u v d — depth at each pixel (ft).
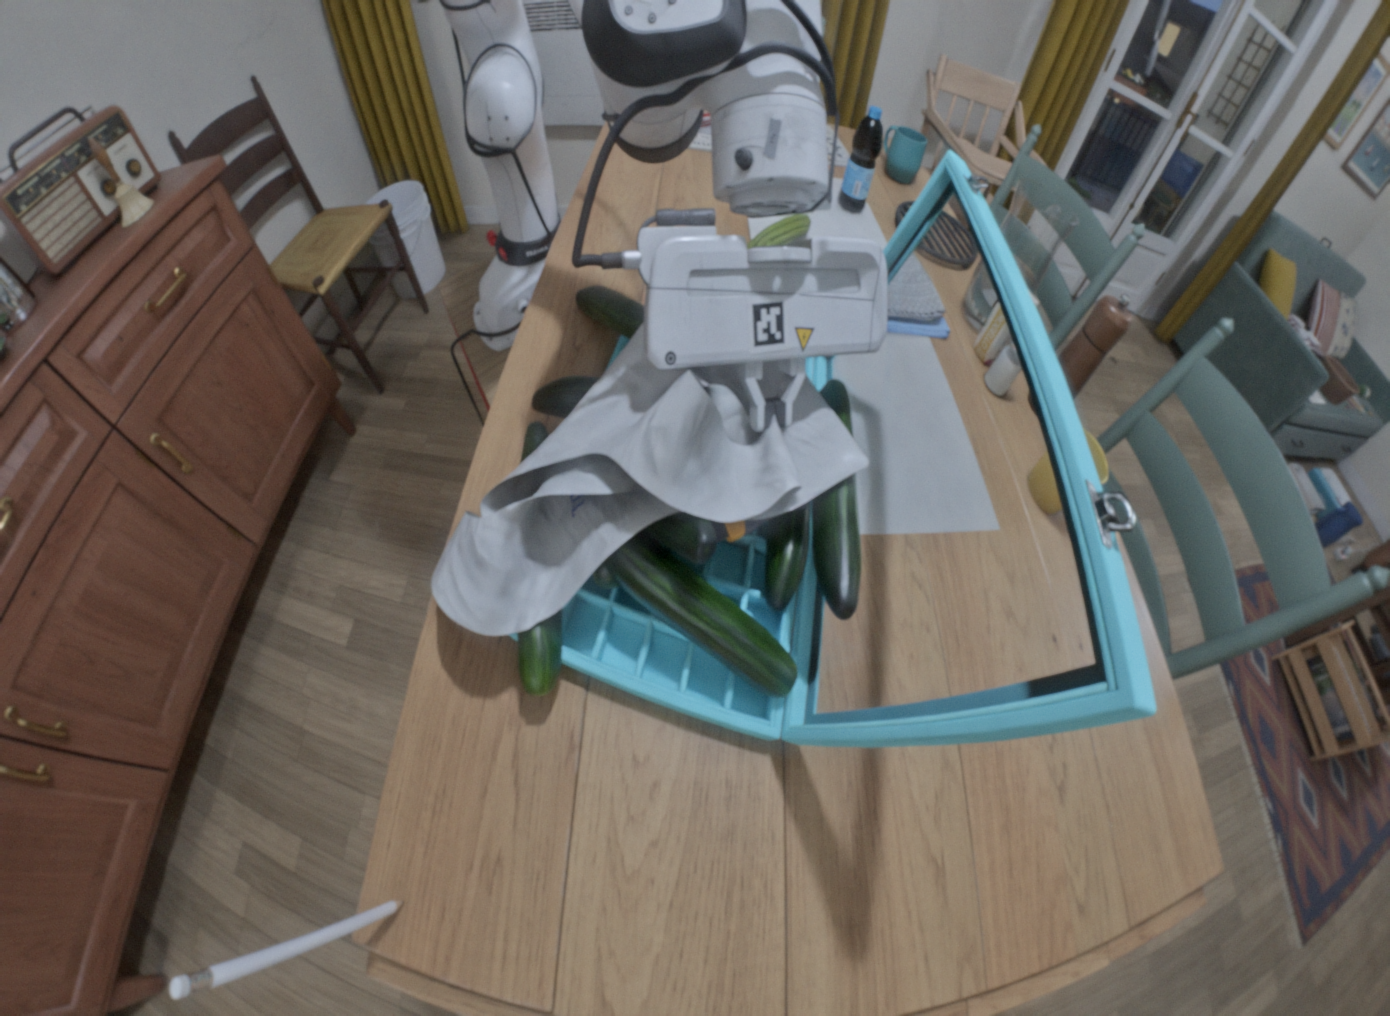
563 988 0.638
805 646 0.983
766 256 0.872
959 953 0.648
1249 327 4.272
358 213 4.215
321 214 4.246
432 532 3.712
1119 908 0.618
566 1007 0.617
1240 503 1.129
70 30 1.391
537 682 0.861
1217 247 5.065
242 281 2.535
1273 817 1.810
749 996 0.642
